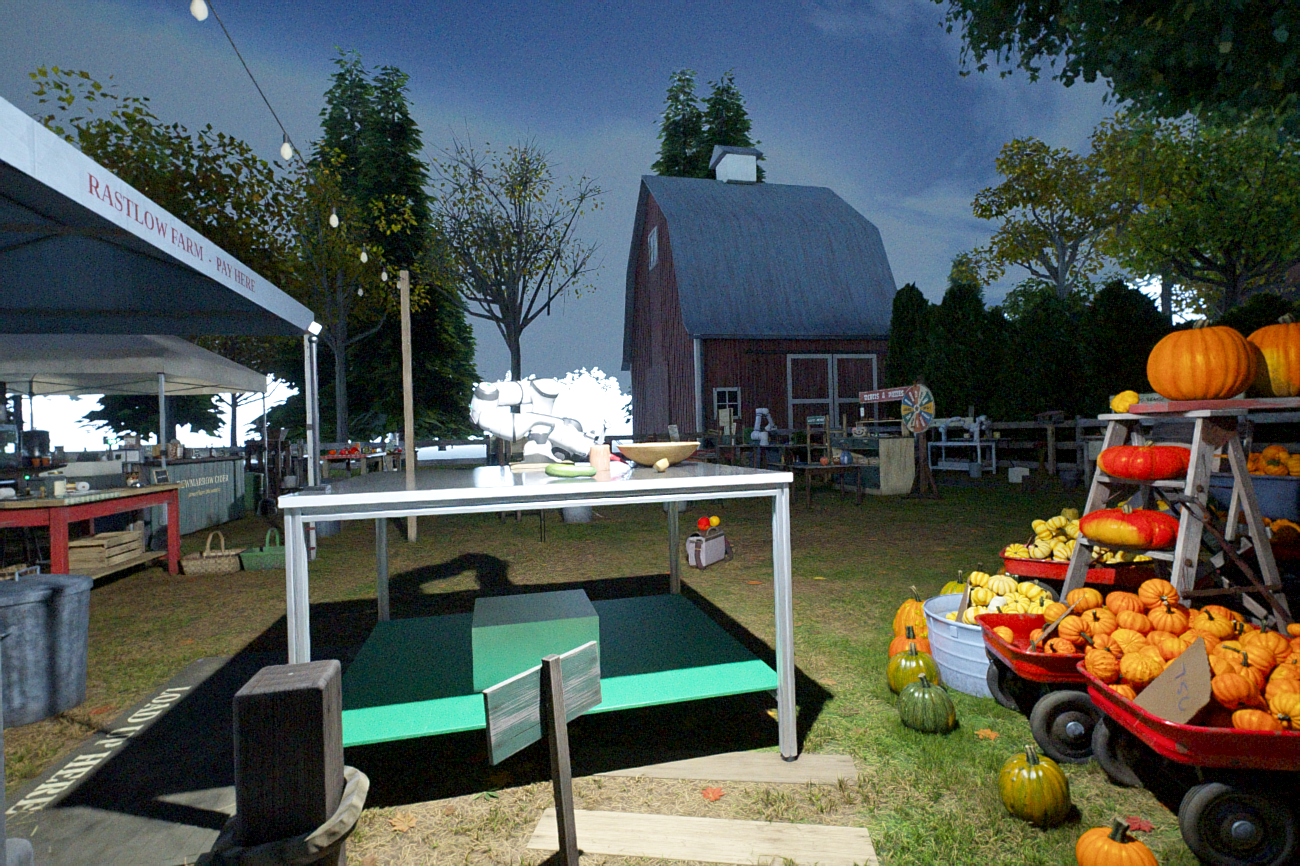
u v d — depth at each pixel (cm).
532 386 282.6
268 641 328.5
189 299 544.4
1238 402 232.9
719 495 189.6
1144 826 158.3
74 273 524.9
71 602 250.2
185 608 399.7
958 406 1581.8
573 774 191.4
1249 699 141.2
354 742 169.0
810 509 803.5
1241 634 187.5
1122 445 270.5
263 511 916.8
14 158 214.8
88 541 449.6
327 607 394.3
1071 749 188.4
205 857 30.6
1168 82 741.5
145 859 157.1
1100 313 1259.5
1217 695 144.8
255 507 1009.4
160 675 285.6
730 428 936.5
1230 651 165.4
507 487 174.0
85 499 396.9
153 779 195.1
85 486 445.1
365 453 851.0
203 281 547.0
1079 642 188.8
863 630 318.6
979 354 1569.6
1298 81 725.5
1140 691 170.2
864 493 975.8
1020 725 211.9
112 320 530.9
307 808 32.8
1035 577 349.7
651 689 197.4
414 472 268.5
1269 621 237.2
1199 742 140.1
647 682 203.1
